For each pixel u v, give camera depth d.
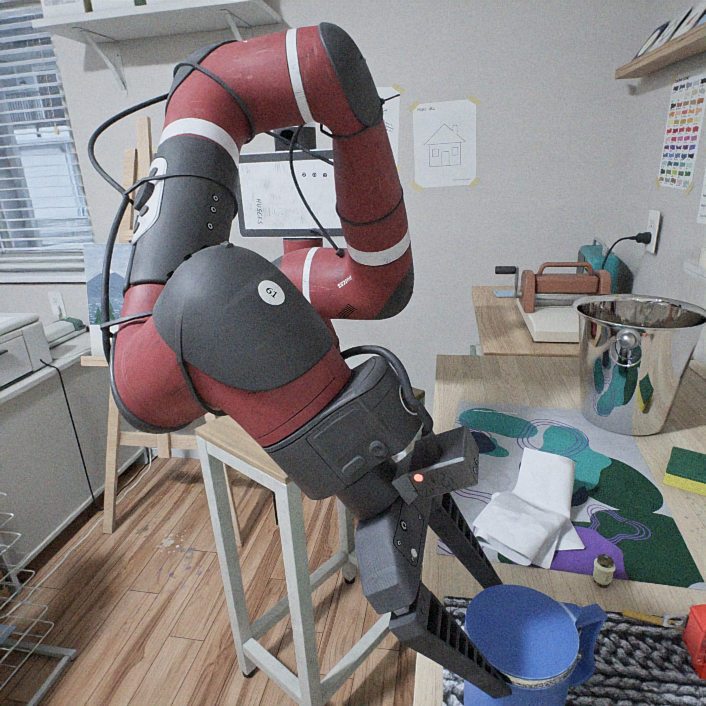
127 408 0.387
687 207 1.227
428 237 1.864
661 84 1.385
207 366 0.304
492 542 0.599
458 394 1.012
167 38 1.766
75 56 1.842
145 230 0.462
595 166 1.684
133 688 1.332
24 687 1.341
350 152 0.631
